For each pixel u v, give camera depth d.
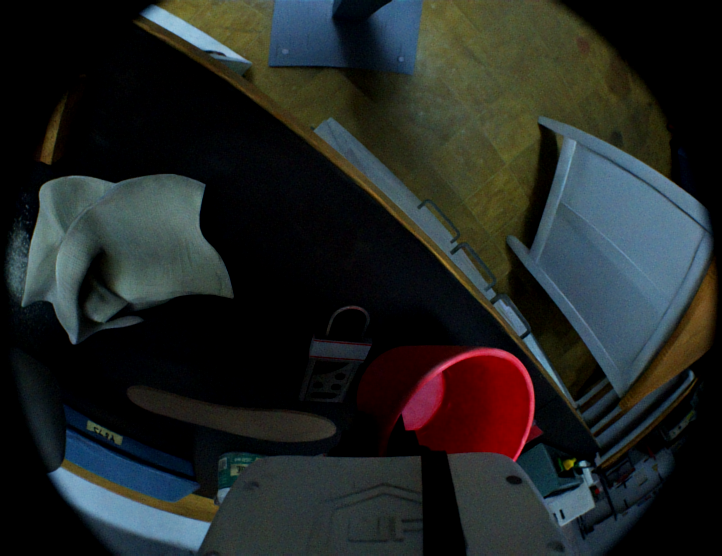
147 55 0.113
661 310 0.565
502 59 0.830
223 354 0.273
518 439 0.184
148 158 0.157
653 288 0.594
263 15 0.653
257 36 0.700
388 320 0.279
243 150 0.171
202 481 0.476
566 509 0.845
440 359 0.164
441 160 1.079
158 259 0.193
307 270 0.234
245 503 0.076
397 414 0.152
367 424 0.163
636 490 2.285
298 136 0.175
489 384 0.212
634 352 0.666
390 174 0.804
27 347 0.220
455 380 0.249
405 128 0.986
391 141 1.011
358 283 0.249
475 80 0.886
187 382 0.291
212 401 0.316
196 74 0.133
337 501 0.079
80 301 0.170
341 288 0.249
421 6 0.684
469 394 0.235
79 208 0.156
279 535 0.063
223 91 0.144
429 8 0.699
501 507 0.070
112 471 0.391
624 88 0.861
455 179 1.134
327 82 0.848
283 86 0.831
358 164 0.446
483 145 1.055
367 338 0.286
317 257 0.228
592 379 2.651
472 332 0.310
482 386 0.220
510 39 0.773
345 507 0.077
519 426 0.187
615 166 0.677
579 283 0.914
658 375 0.613
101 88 0.115
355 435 0.148
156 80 0.127
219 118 0.155
